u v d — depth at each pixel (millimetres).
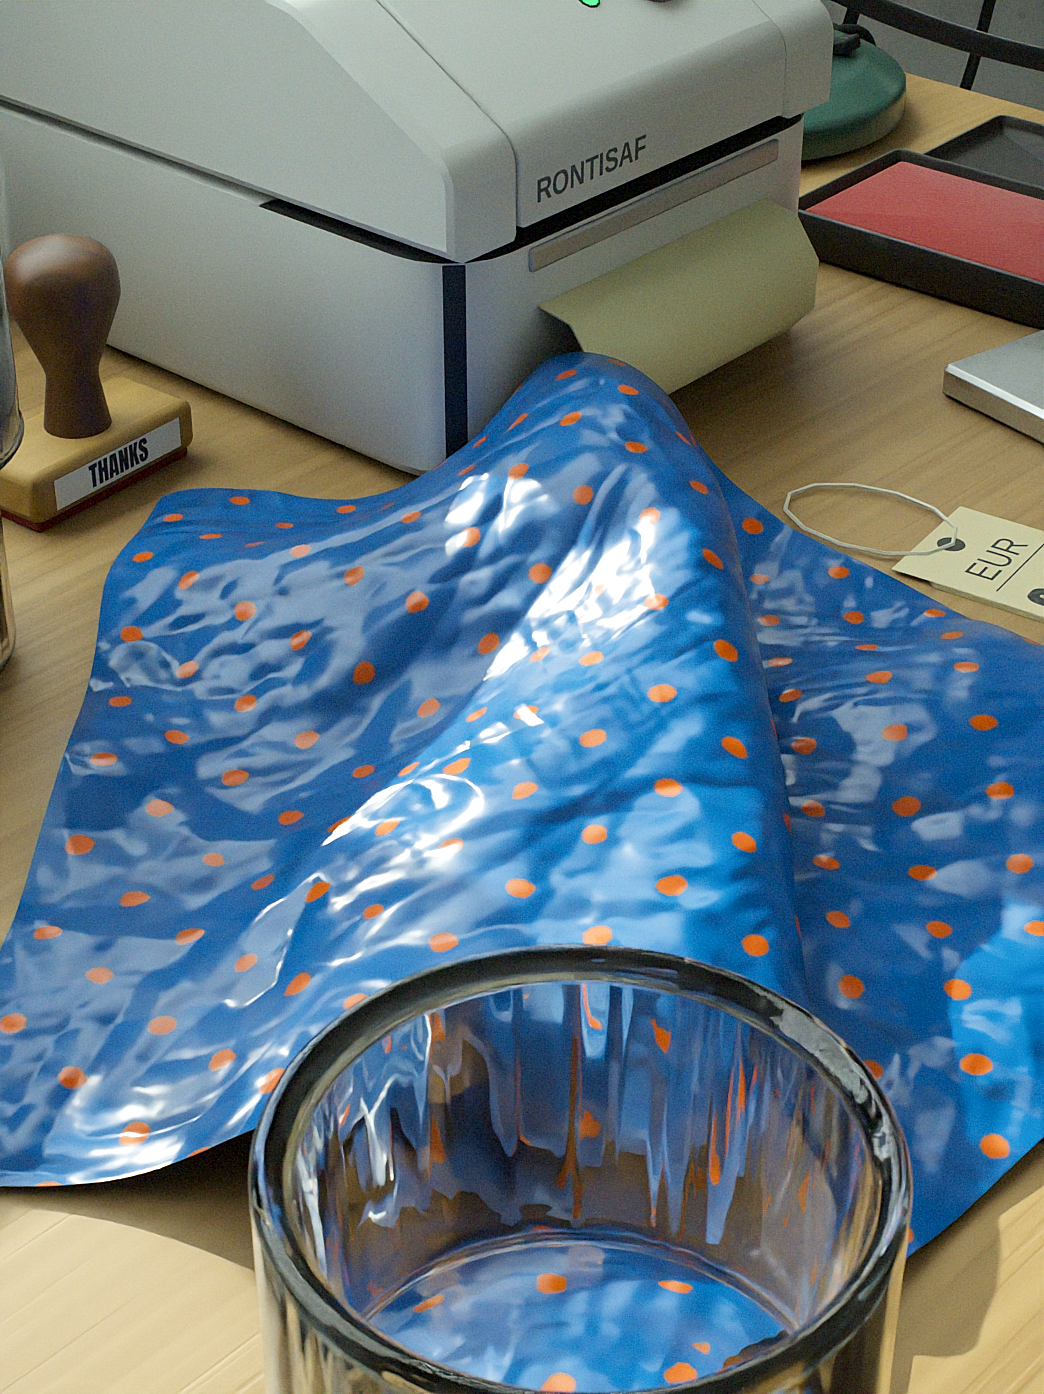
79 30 691
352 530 607
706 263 693
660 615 541
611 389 615
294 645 586
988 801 541
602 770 504
